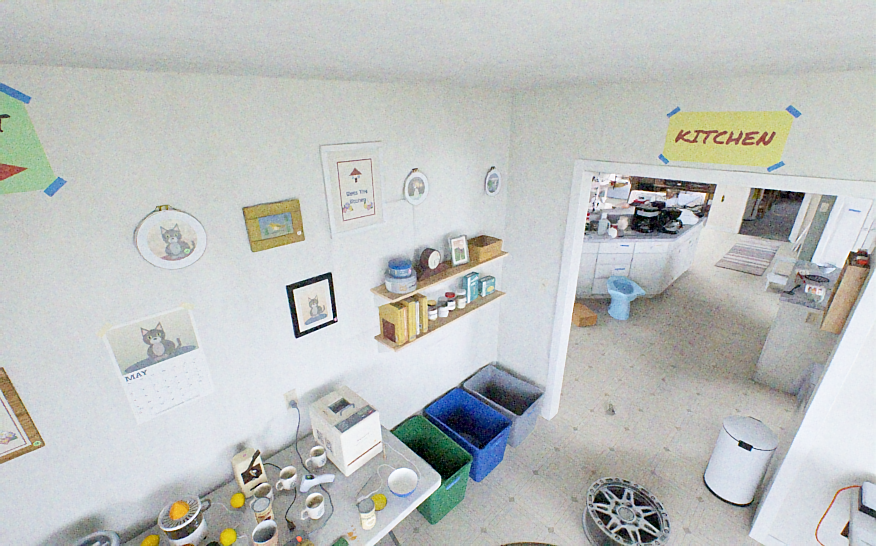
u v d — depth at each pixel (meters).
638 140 2.248
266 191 1.728
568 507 2.616
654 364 4.075
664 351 4.293
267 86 1.613
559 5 0.559
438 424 2.887
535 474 2.856
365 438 1.998
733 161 1.966
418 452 2.999
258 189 1.701
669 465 2.917
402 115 2.125
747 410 3.441
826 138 1.714
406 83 2.043
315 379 2.208
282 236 1.806
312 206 1.902
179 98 1.418
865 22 0.692
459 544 2.400
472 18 0.631
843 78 1.630
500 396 3.468
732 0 0.542
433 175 2.412
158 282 1.533
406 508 1.833
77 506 1.551
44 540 1.504
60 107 1.215
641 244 5.101
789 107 1.768
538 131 2.672
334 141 1.889
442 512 2.520
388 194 2.208
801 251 5.554
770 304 5.298
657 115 2.145
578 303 5.097
